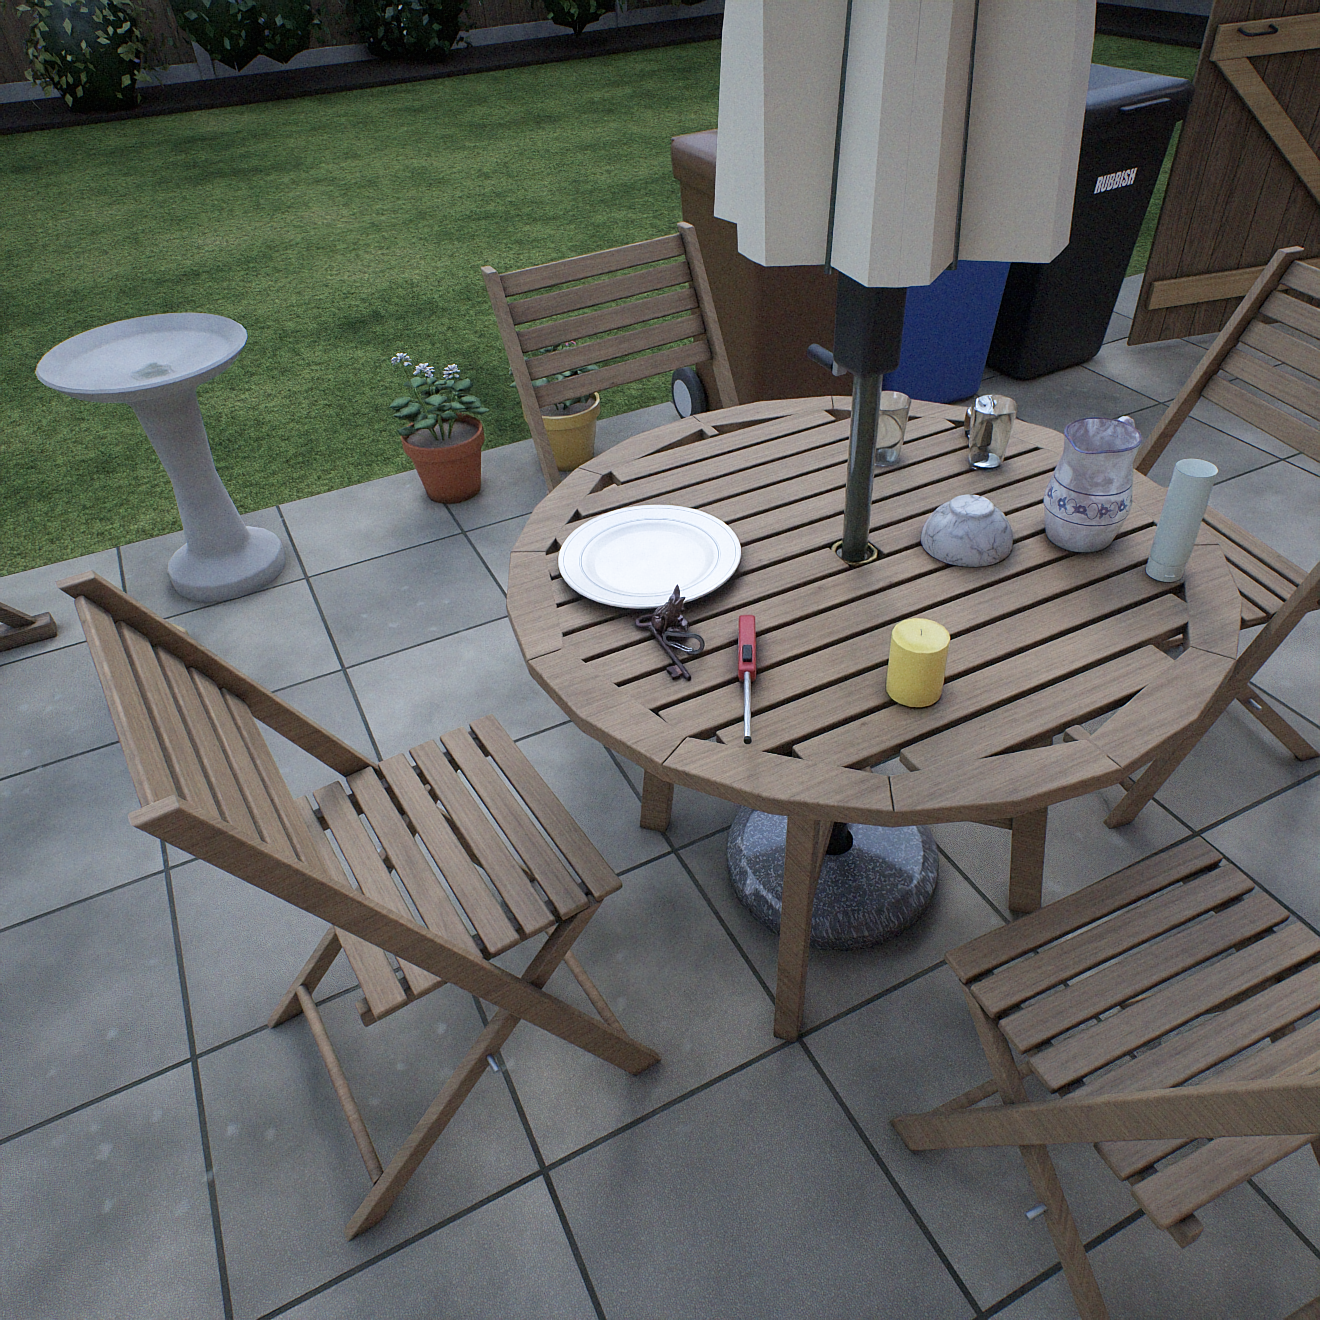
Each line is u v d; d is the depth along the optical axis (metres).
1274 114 3.272
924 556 1.500
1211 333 3.789
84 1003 1.816
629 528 1.578
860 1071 1.648
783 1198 1.504
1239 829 1.994
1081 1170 1.517
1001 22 1.006
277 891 1.044
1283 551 2.702
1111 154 3.095
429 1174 1.555
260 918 1.938
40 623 2.638
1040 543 1.512
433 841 1.478
